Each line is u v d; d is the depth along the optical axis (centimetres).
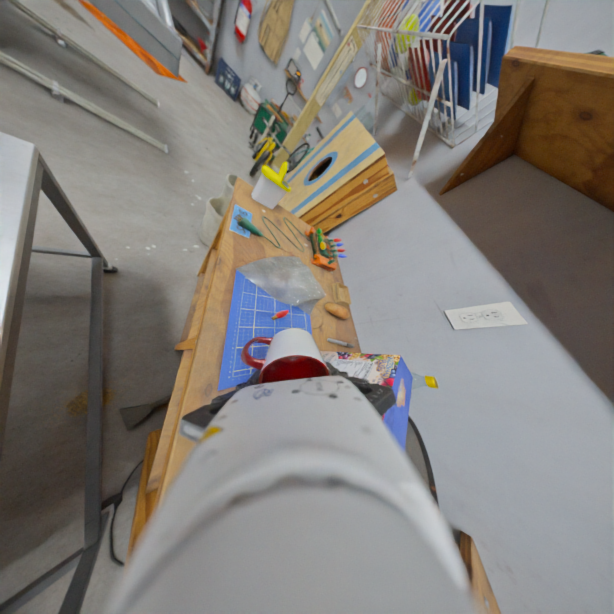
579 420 24.7
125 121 114.4
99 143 96.6
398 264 52.6
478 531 28.8
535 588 24.0
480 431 31.5
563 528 23.6
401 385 21.3
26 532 43.7
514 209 35.8
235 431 6.8
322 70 256.7
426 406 38.4
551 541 24.0
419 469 30.0
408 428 33.9
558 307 28.5
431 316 42.2
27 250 26.2
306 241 60.4
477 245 39.0
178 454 17.5
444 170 49.3
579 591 21.8
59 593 43.4
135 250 86.9
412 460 29.3
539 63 25.1
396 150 65.6
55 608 42.4
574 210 29.9
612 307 25.0
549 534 24.2
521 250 33.5
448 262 42.5
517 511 26.5
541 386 27.8
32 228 27.7
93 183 86.4
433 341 40.6
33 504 45.6
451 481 32.6
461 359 36.0
